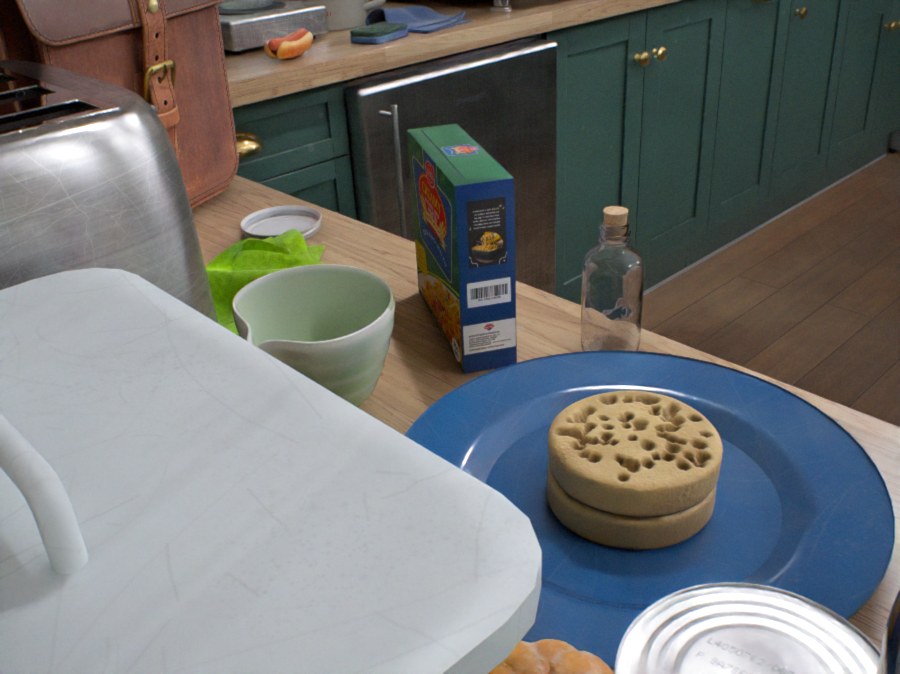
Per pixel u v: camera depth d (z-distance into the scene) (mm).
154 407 317
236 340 354
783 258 2864
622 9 2006
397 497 266
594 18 1947
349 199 1678
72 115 460
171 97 775
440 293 607
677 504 407
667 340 606
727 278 2753
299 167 1575
